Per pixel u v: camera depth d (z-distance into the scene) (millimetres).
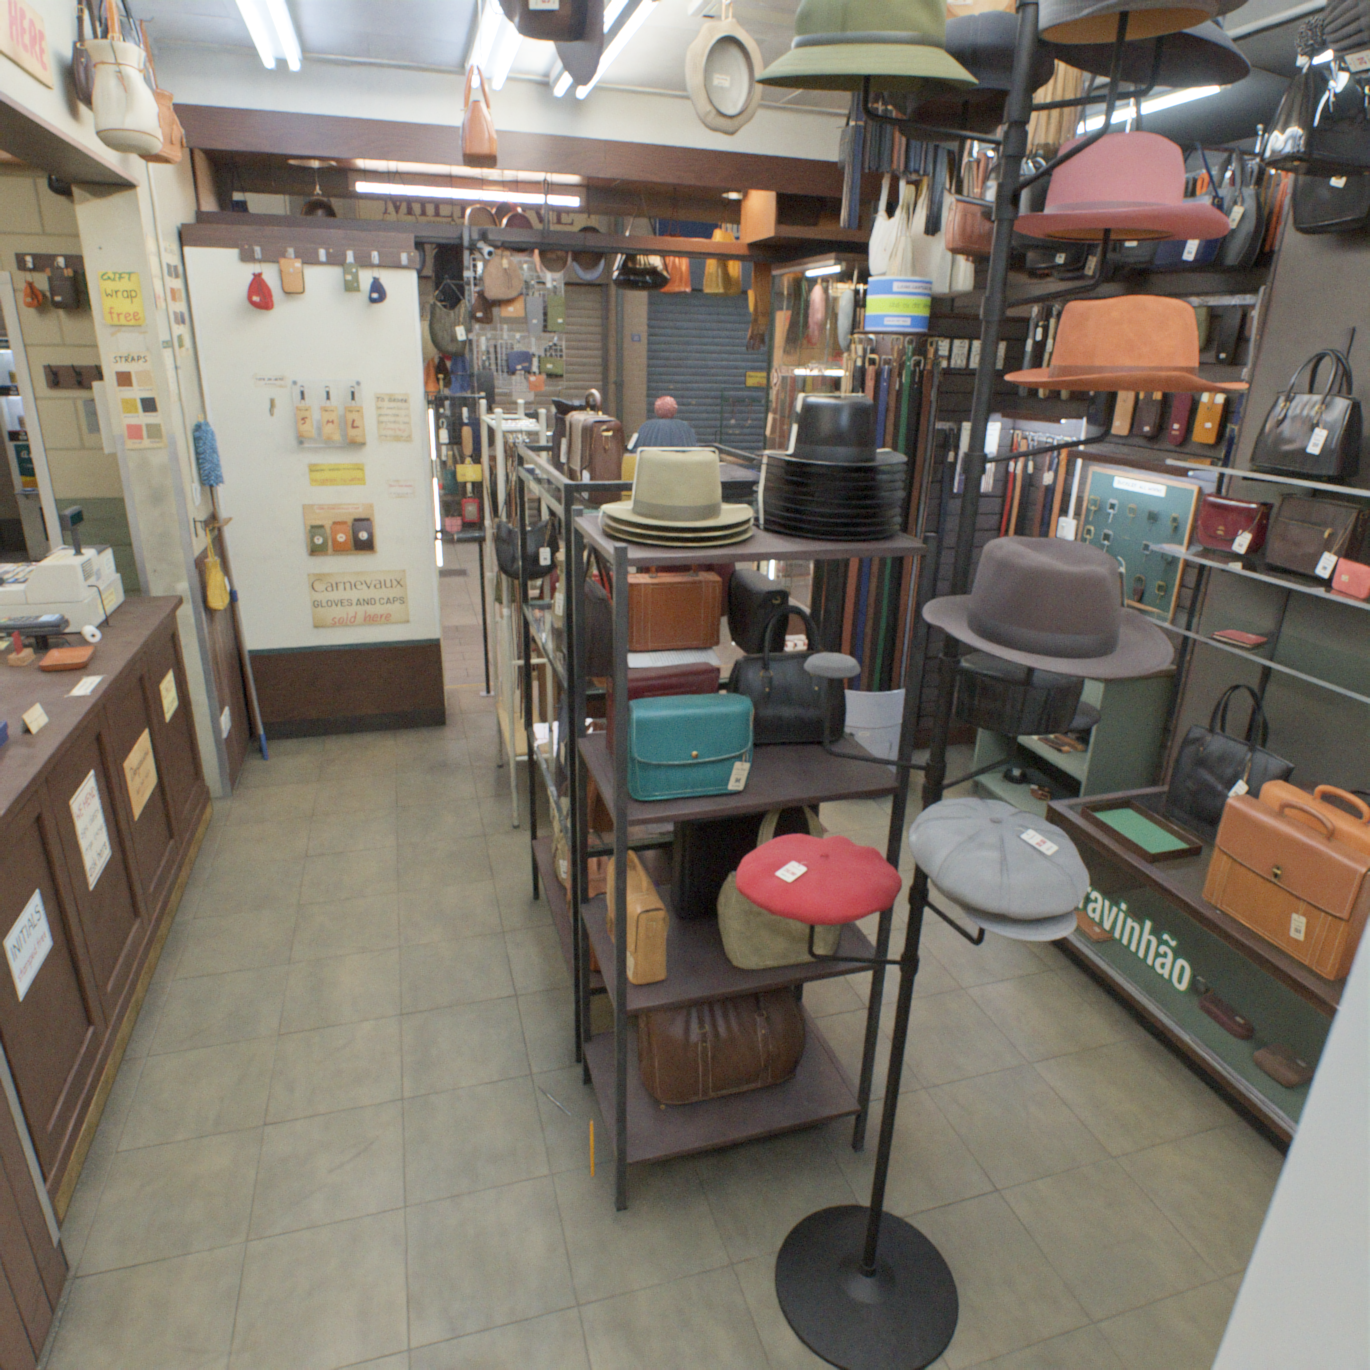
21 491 7381
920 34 1131
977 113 1410
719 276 4938
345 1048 2509
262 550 4135
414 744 4438
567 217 8725
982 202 1273
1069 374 1264
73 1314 1787
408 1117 2290
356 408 3992
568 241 4535
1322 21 1516
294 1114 2286
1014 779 3983
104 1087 2287
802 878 1445
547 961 2897
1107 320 1220
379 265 3876
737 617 2414
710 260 4942
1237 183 2747
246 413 3931
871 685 3913
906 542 1737
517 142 3889
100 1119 2248
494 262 4234
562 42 1568
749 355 9761
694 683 1953
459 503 5022
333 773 4117
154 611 3221
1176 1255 1978
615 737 1659
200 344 3794
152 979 2753
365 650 4423
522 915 3128
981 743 4018
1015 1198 2111
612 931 2076
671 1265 1934
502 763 4224
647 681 1910
